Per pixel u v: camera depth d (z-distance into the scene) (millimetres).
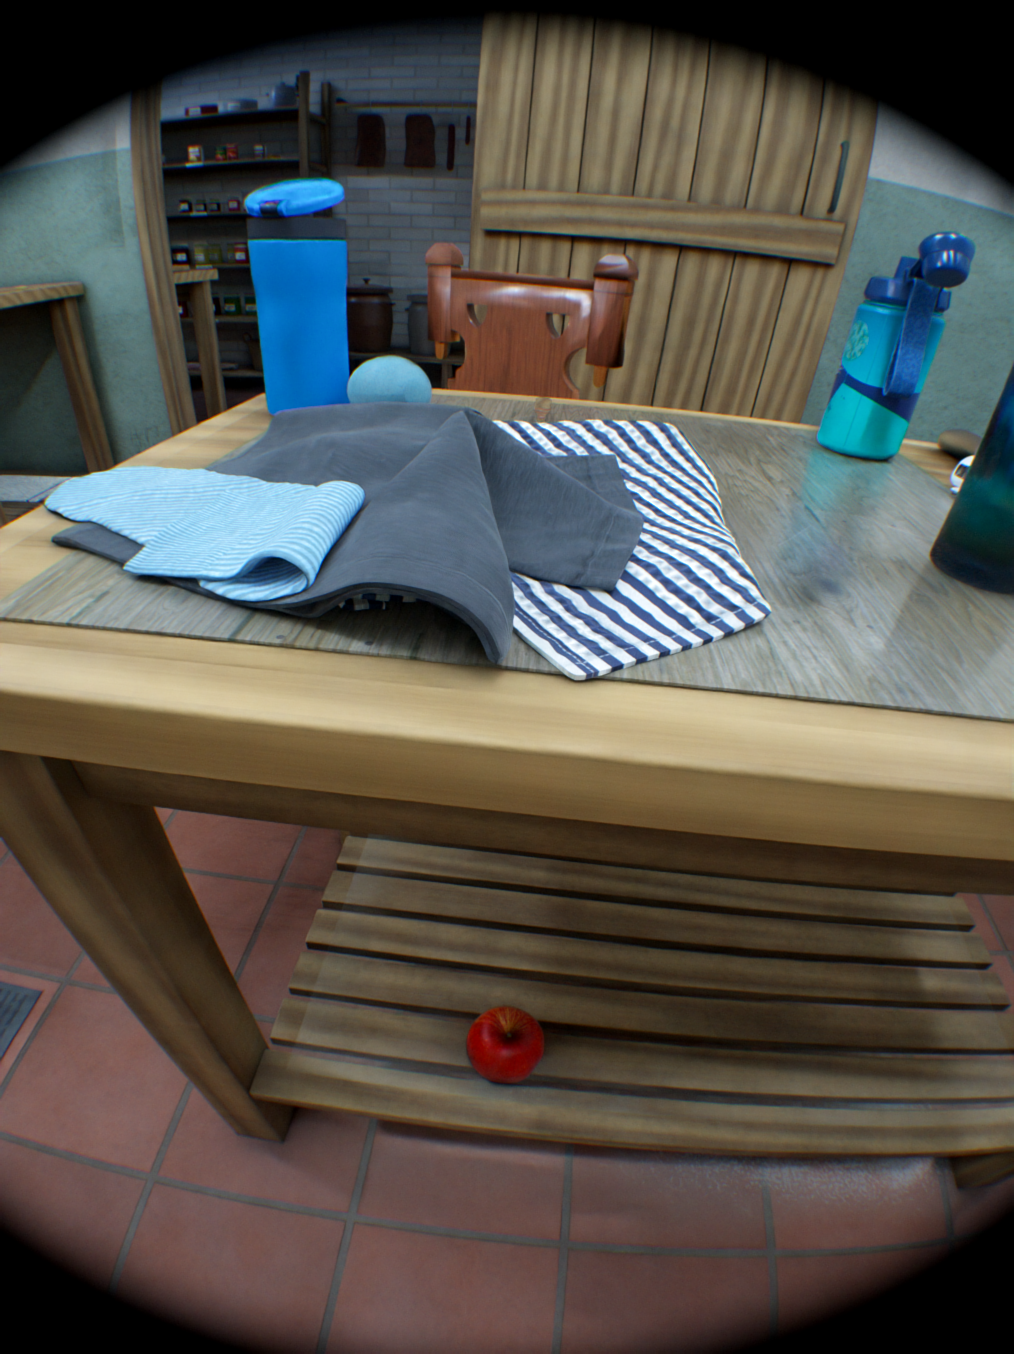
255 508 329
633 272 878
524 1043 607
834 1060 661
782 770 211
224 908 1020
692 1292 624
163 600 274
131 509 336
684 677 247
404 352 3994
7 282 1710
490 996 712
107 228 1607
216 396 2542
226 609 270
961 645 283
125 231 1612
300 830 1163
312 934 762
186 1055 553
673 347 1577
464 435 312
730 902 833
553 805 230
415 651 252
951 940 791
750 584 292
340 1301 603
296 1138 750
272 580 271
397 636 260
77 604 268
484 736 216
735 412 1641
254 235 446
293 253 448
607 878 855
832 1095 630
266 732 221
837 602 309
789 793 214
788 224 1324
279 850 1123
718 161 1289
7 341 1834
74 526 329
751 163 1275
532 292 968
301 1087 616
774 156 1253
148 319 1775
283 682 234
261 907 1027
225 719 220
